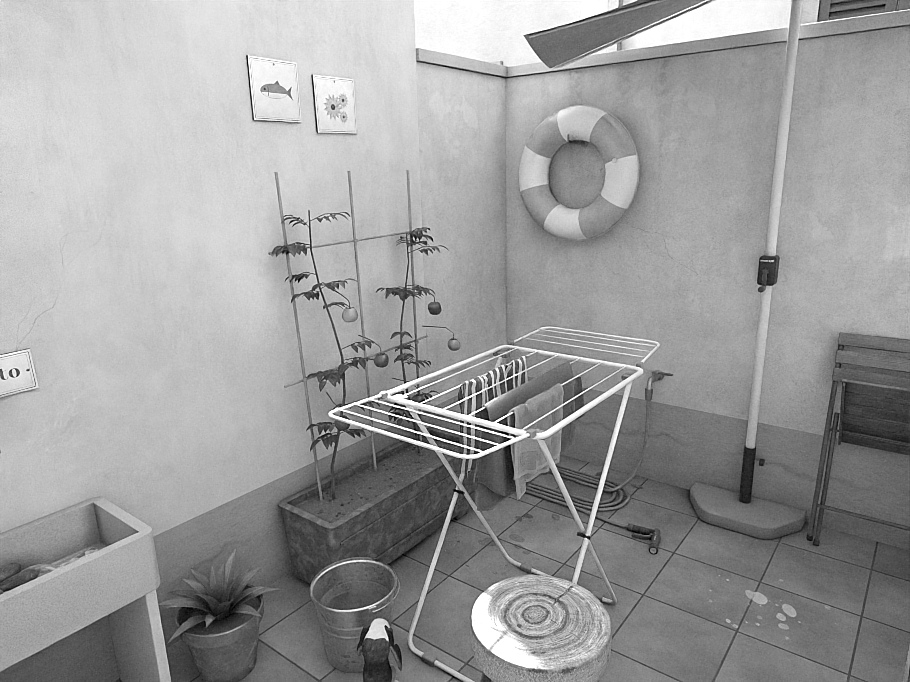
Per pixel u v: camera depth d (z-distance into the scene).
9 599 1.420
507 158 3.319
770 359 2.742
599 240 3.105
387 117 2.599
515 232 3.388
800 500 2.794
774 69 2.497
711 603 2.289
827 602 2.280
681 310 2.933
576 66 2.963
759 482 2.887
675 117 2.763
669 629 2.165
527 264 3.386
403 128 2.683
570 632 1.300
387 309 2.759
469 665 2.027
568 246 3.215
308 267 2.382
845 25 2.313
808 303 2.604
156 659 1.768
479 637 1.293
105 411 1.858
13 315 1.638
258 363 2.263
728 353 2.845
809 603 2.277
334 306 2.513
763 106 2.548
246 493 2.300
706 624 2.184
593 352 3.260
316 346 2.467
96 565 1.565
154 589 1.700
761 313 2.627
